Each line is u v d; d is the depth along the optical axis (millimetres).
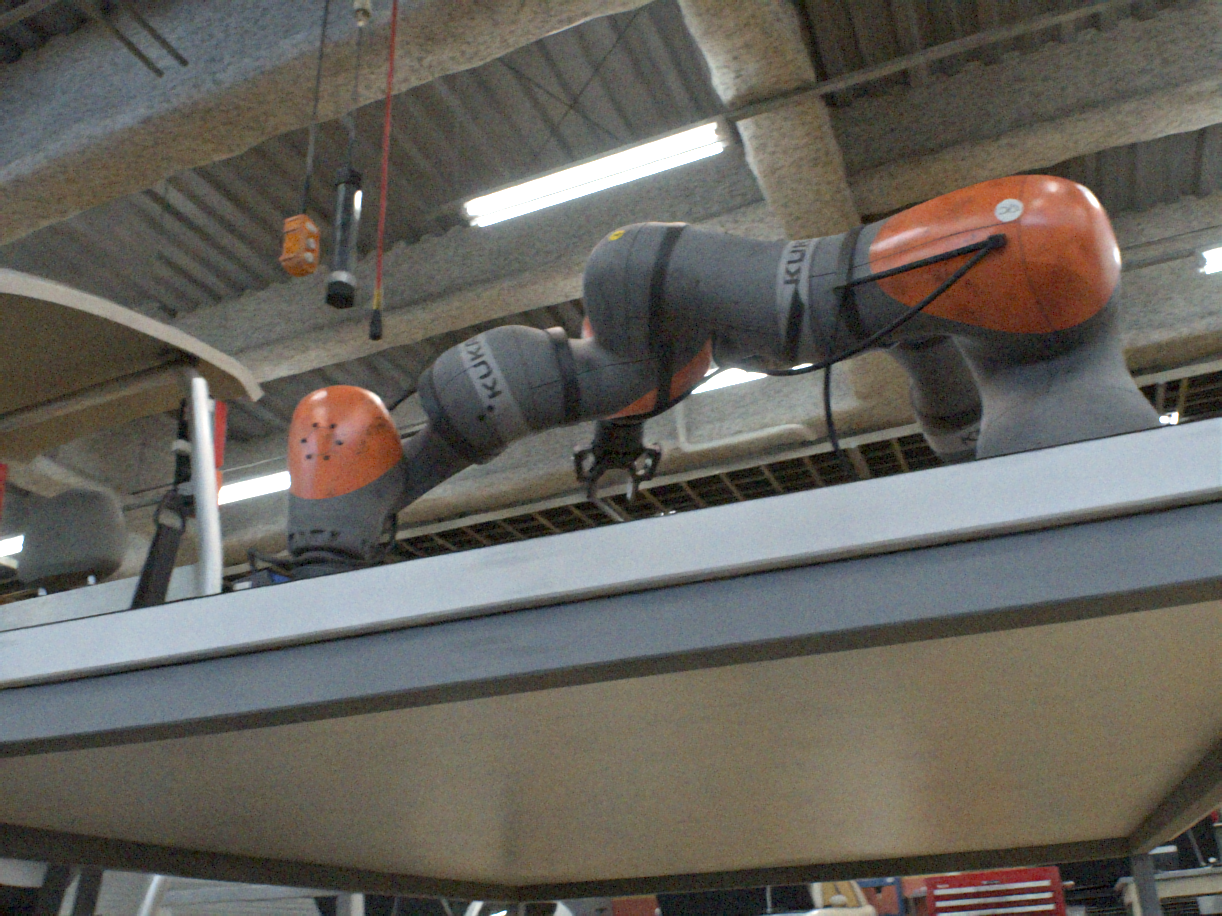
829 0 5289
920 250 998
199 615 563
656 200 6197
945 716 797
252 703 542
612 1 3950
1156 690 752
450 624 520
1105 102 5236
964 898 5517
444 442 1249
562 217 6425
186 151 4554
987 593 439
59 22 5094
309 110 4371
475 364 1190
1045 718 824
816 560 467
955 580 445
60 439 2368
